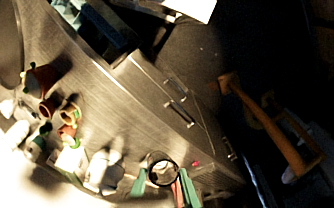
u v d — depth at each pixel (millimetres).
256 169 1932
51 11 189
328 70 777
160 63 1013
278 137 539
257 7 893
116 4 895
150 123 320
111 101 286
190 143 365
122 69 366
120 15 944
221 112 1465
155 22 990
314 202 1833
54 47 215
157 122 319
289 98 1424
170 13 957
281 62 1157
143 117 310
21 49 190
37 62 226
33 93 178
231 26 1001
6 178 167
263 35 1023
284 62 1156
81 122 320
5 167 190
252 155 2081
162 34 1041
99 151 350
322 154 473
